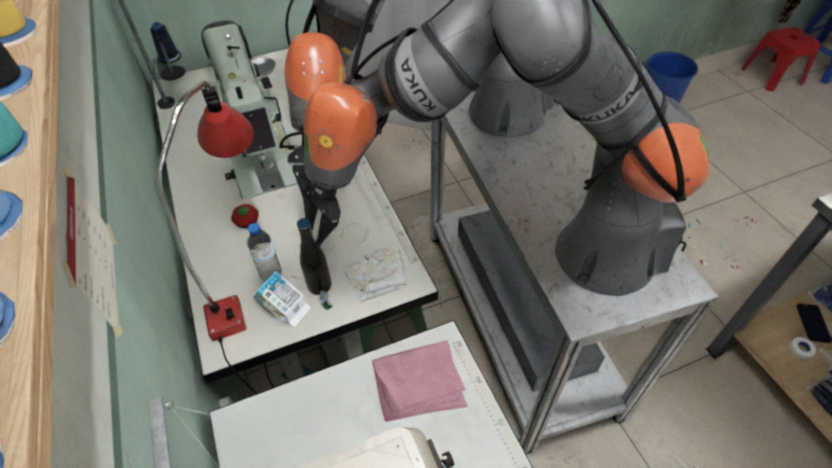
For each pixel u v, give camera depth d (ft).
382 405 3.626
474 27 2.680
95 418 2.043
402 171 8.737
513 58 2.469
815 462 5.742
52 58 1.893
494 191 4.899
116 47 5.017
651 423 6.041
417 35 2.751
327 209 3.534
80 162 2.868
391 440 2.535
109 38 4.820
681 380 6.360
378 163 8.869
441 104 2.819
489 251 6.599
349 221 4.717
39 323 1.178
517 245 4.507
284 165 5.175
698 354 6.571
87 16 4.220
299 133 3.800
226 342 3.974
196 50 6.288
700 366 6.470
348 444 3.482
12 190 1.466
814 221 4.775
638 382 5.386
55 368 1.862
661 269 4.249
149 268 3.565
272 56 6.425
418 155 8.977
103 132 3.540
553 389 4.565
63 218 2.378
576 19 2.353
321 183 3.374
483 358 6.587
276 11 6.326
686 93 9.937
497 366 6.033
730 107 9.649
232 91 4.578
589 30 2.395
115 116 4.040
